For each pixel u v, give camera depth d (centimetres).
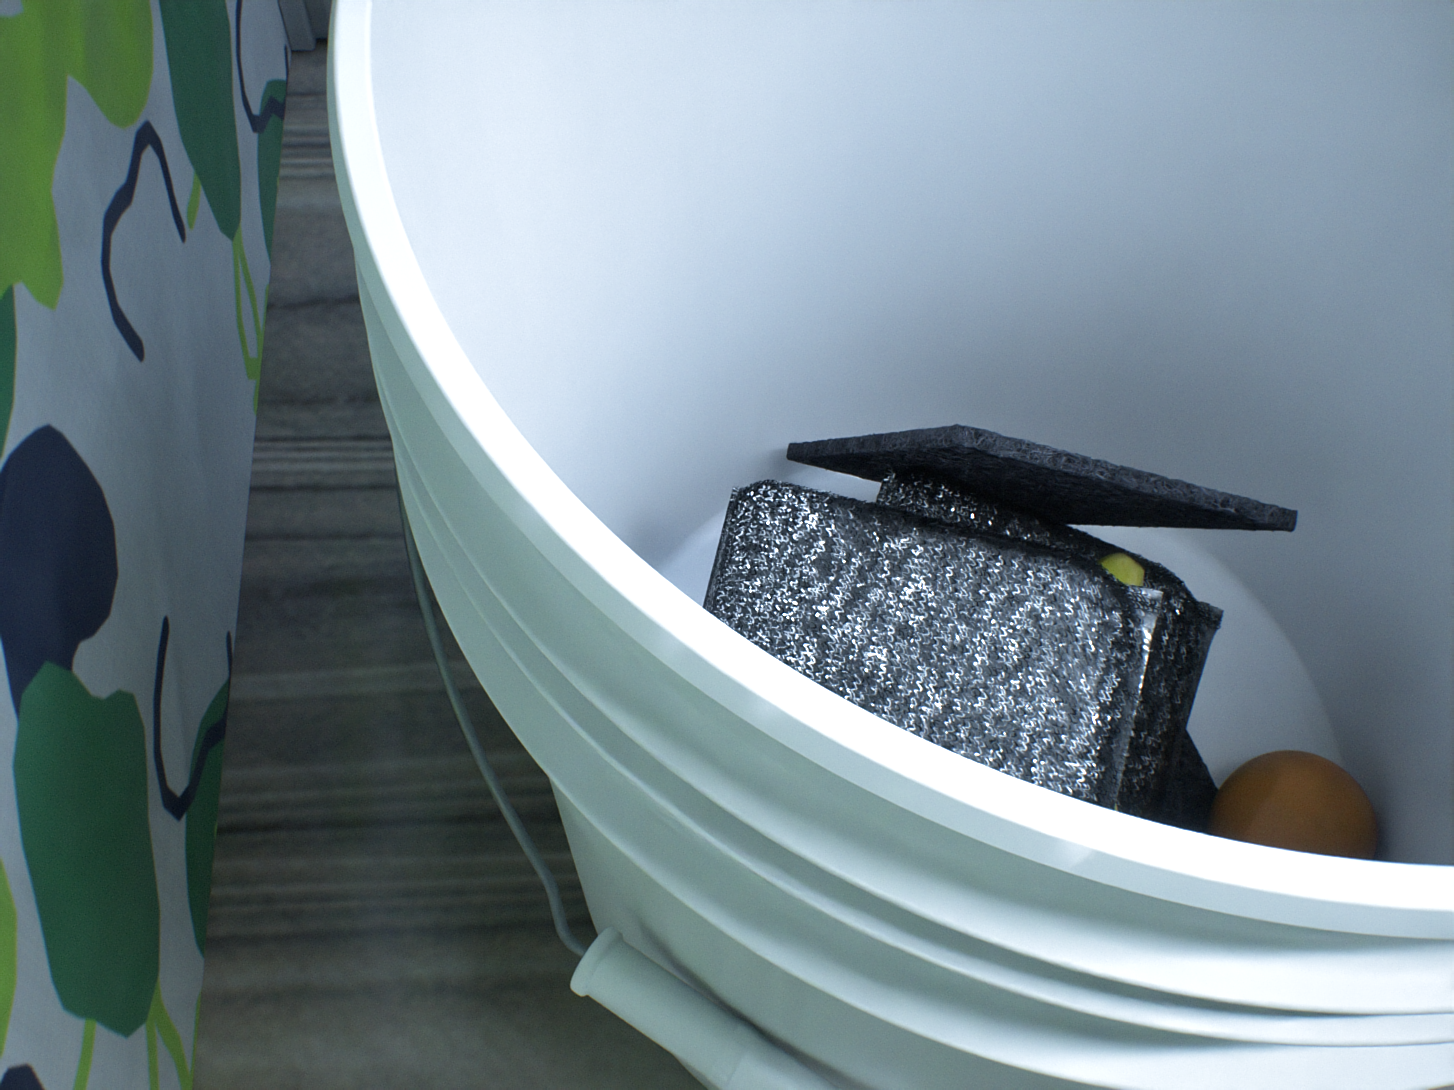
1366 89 43.9
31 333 40.9
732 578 49.0
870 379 58.8
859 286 54.1
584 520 21.6
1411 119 43.6
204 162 58.2
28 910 39.2
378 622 60.3
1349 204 46.7
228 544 59.5
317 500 62.8
